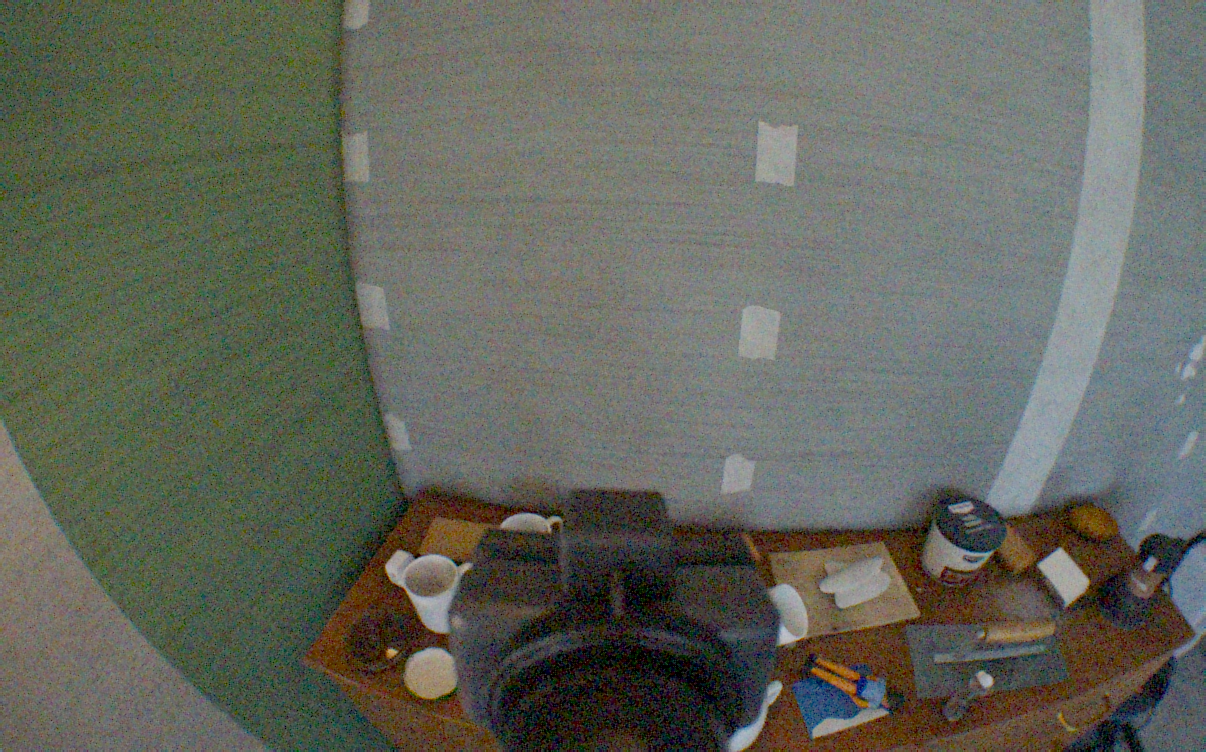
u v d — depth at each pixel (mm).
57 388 193
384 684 425
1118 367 587
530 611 104
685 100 549
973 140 516
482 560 126
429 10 531
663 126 563
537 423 730
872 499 720
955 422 656
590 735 64
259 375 478
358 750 518
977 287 581
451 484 803
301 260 553
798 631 503
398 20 538
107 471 239
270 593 442
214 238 394
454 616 100
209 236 386
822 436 686
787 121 543
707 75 535
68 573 162
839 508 732
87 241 226
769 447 701
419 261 658
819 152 551
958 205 548
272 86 443
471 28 538
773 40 511
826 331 629
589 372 688
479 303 670
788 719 421
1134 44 406
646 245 616
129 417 277
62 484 183
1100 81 445
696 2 505
